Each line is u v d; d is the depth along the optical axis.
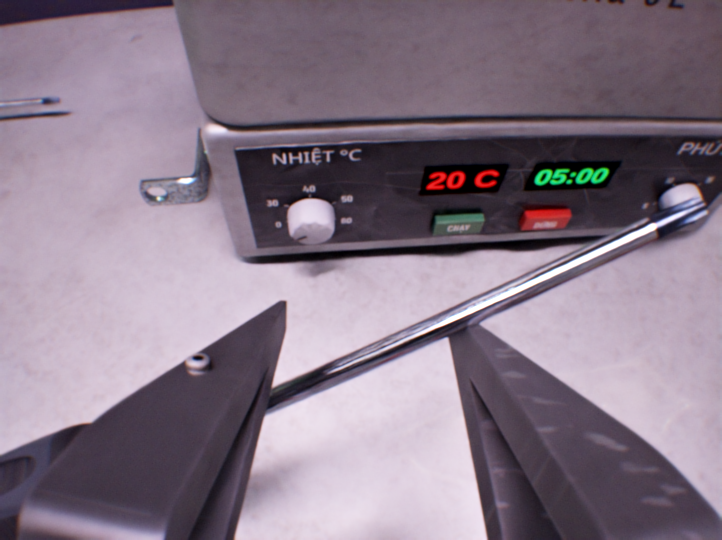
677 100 0.256
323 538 0.279
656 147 0.286
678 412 0.324
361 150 0.267
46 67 0.444
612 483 0.076
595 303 0.359
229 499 0.101
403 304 0.351
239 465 0.105
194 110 0.424
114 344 0.325
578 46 0.223
